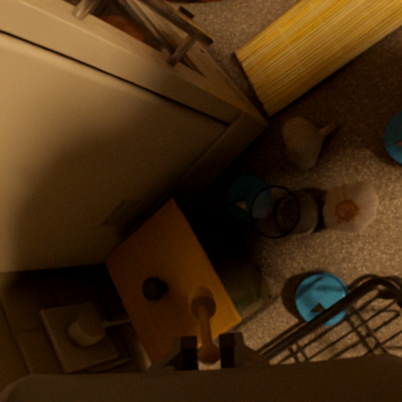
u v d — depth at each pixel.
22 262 0.460
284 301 0.516
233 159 0.544
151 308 0.469
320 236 0.495
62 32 0.258
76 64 0.289
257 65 0.547
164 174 0.478
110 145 0.380
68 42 0.267
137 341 0.582
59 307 0.510
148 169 0.450
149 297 0.441
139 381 0.185
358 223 0.407
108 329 0.560
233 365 0.227
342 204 0.409
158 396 0.174
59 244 0.474
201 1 0.615
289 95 0.515
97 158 0.385
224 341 0.230
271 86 0.532
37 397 0.175
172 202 0.460
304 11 0.509
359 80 0.476
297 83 0.511
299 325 0.503
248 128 0.498
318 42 0.499
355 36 0.473
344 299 0.355
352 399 0.161
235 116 0.463
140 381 0.185
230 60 0.580
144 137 0.399
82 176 0.395
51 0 0.262
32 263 0.475
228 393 0.173
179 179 0.512
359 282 0.465
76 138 0.347
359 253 0.467
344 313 0.464
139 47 0.334
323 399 0.164
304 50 0.510
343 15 0.481
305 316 0.484
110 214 0.483
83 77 0.297
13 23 0.233
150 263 0.473
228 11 0.586
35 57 0.261
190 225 0.458
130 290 0.489
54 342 0.471
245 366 0.203
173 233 0.457
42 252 0.467
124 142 0.388
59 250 0.486
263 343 0.529
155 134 0.405
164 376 0.188
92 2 0.269
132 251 0.490
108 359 0.511
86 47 0.279
